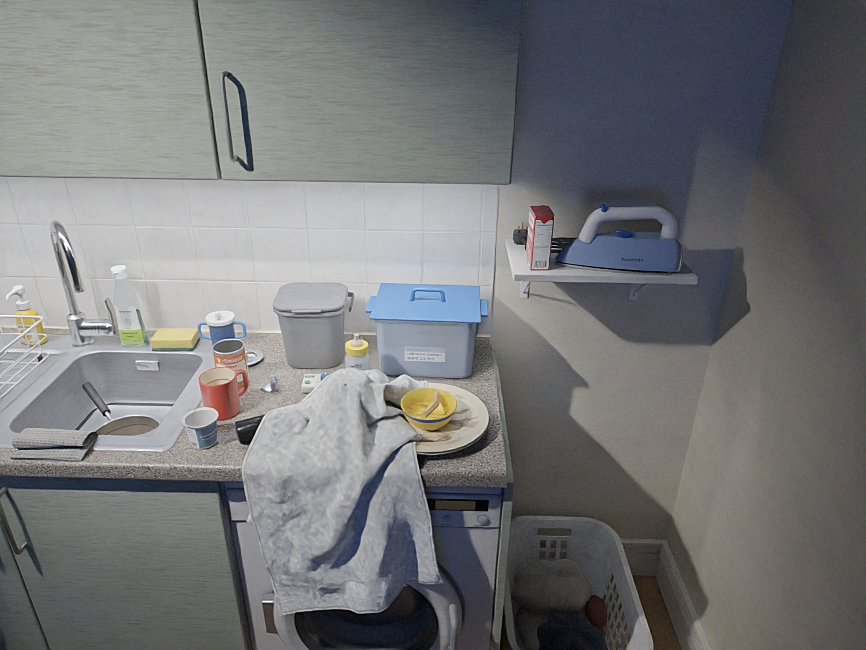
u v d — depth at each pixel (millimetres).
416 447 1322
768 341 1511
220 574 1467
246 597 1526
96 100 1258
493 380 1609
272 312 1805
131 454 1334
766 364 1518
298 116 1262
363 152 1290
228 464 1309
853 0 1219
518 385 1900
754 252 1587
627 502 2089
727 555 1702
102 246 1728
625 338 1822
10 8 1188
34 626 1562
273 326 1824
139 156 1305
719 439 1764
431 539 1351
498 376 1703
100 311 1817
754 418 1571
